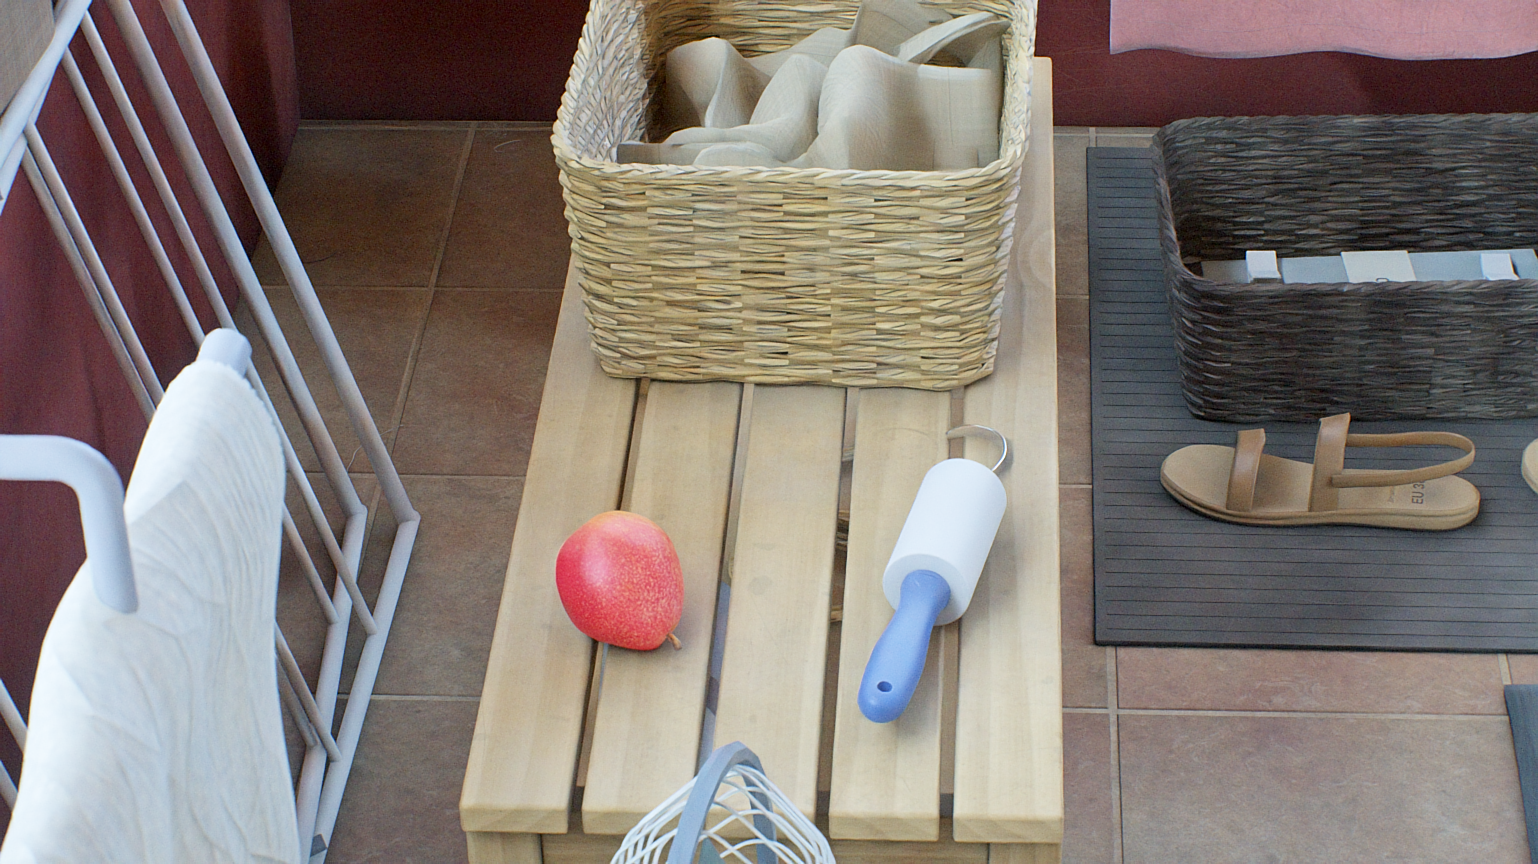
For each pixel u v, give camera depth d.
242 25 3.282
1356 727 2.721
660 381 2.315
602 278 2.267
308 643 2.839
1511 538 2.914
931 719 2.014
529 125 3.548
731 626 2.092
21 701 2.557
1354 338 3.005
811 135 2.412
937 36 2.538
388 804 2.669
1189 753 2.699
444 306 3.264
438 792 2.680
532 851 1.993
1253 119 3.208
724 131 2.409
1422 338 3.003
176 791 1.032
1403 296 2.975
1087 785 2.670
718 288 2.259
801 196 2.206
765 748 1.996
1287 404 3.051
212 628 1.075
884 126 2.401
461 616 2.865
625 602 2.038
